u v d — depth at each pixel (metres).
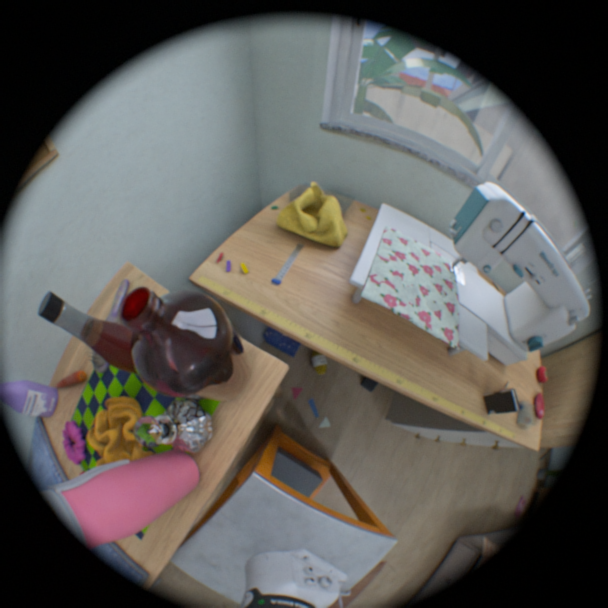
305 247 0.430
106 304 0.298
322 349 0.318
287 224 0.423
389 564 0.397
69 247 0.194
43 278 0.150
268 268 0.396
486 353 0.229
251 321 0.801
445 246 0.359
